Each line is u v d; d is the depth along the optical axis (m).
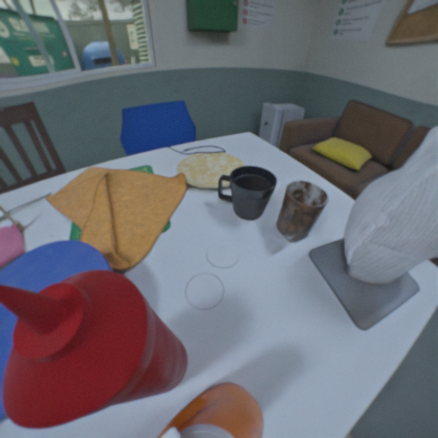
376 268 0.251
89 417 0.165
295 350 0.227
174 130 1.021
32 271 0.206
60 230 0.372
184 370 0.197
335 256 0.334
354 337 0.233
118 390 0.069
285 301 0.278
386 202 0.190
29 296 0.057
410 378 0.662
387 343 0.221
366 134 1.291
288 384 0.198
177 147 0.664
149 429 0.162
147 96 1.377
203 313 0.265
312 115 1.982
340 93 1.591
